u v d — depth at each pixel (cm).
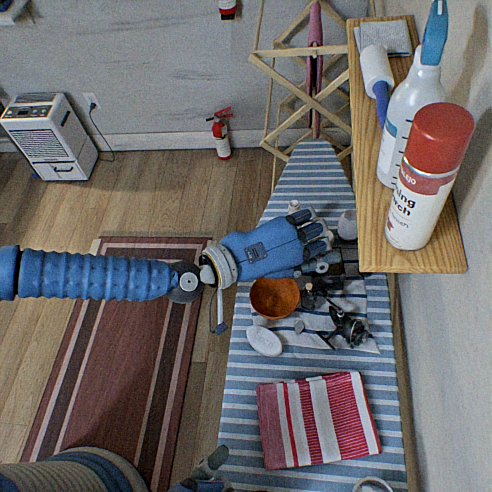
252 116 242.2
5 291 65.4
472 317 57.7
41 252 68.9
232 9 183.8
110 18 201.5
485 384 53.0
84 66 225.3
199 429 172.5
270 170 247.5
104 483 143.3
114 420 178.3
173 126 254.5
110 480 144.5
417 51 51.9
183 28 202.0
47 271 67.5
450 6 69.0
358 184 70.0
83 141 254.4
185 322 199.4
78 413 181.9
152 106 243.3
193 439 170.7
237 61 213.8
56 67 227.6
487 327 52.6
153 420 176.3
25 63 227.4
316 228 86.9
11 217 253.3
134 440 172.8
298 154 130.5
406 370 98.0
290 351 96.3
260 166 250.4
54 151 241.7
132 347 195.8
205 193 244.1
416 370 88.5
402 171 51.8
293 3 187.2
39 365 197.4
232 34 202.1
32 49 219.8
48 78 234.2
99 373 190.8
